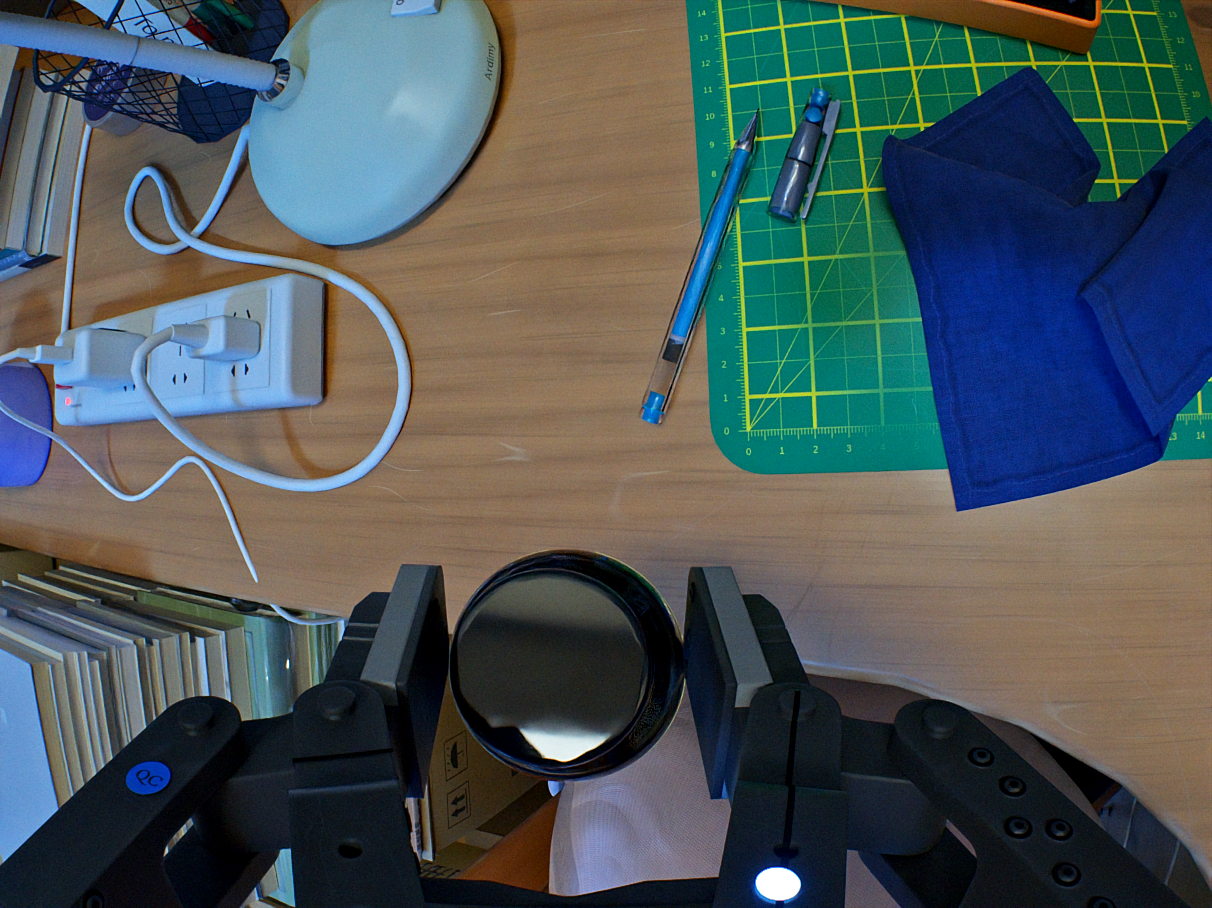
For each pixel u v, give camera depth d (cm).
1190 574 24.7
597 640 12.1
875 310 29.1
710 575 13.6
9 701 37.1
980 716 41.4
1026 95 26.2
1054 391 26.5
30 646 39.2
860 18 28.9
